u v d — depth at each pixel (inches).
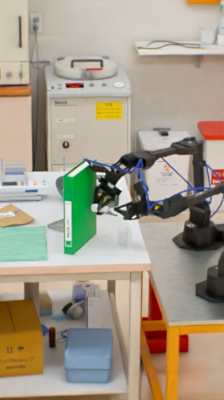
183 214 271.00
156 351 202.66
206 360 200.33
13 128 252.77
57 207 184.77
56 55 269.59
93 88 248.85
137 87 274.19
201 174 177.57
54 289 228.87
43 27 266.99
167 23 269.50
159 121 277.64
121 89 248.94
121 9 267.29
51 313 197.54
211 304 159.88
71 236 164.51
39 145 276.81
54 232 174.11
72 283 231.81
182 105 276.81
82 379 174.26
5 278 163.30
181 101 276.44
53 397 187.34
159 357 201.30
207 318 155.53
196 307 158.89
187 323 154.69
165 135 271.63
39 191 187.42
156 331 204.12
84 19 267.27
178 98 276.11
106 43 269.76
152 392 173.84
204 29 265.00
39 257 164.29
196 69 274.04
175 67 273.38
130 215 163.61
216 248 179.25
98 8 266.69
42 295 200.89
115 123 251.16
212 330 155.59
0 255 164.64
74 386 173.49
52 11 265.89
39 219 179.42
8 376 175.91
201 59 273.31
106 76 254.77
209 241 180.25
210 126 272.31
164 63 272.78
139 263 162.92
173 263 173.93
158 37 270.46
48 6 265.39
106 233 173.84
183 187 270.52
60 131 250.58
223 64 274.25
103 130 251.44
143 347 187.11
